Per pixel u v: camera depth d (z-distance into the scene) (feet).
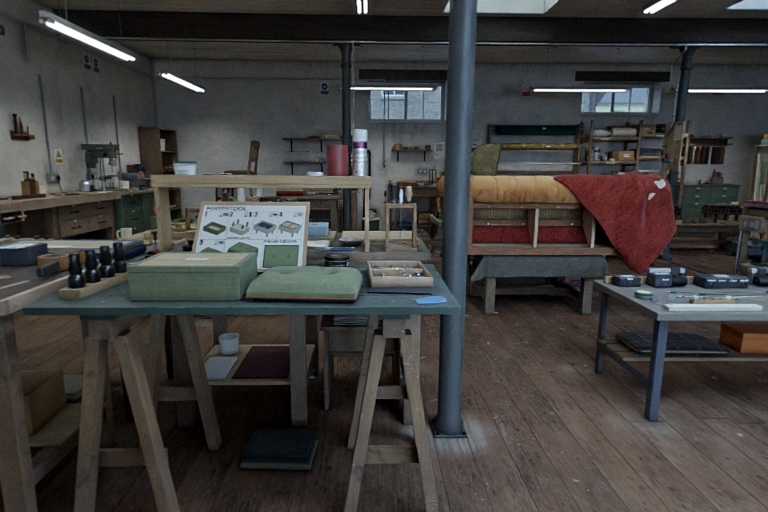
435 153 28.586
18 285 5.300
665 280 8.841
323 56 26.481
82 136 20.779
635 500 5.941
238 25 19.124
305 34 19.238
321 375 9.376
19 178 17.069
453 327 7.001
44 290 5.285
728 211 23.078
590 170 27.447
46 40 18.511
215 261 5.167
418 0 17.452
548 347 10.908
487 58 26.745
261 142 28.248
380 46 24.194
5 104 16.432
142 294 4.932
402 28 19.282
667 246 21.301
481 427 7.551
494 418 7.823
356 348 7.979
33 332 11.697
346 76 19.728
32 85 17.735
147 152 25.912
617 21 19.429
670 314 7.335
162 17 19.011
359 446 5.270
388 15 19.194
